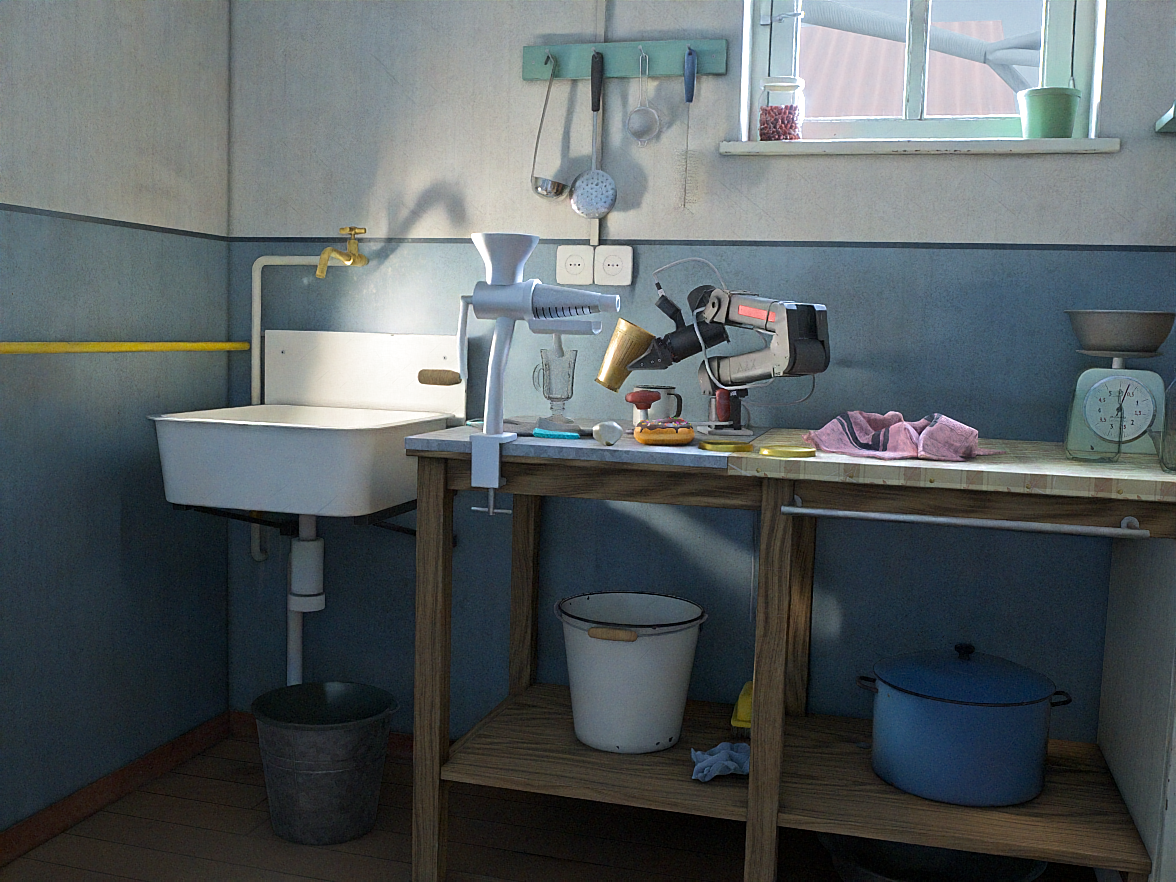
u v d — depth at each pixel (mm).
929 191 2323
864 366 2386
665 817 2438
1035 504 1767
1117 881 2002
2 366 2082
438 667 2042
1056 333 2281
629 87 2468
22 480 2145
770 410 2445
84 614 2332
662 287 2485
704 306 2266
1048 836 1837
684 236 2463
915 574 2393
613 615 2359
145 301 2467
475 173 2576
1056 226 2264
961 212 2310
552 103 2516
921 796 1976
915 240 2338
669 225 2470
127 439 2435
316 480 2164
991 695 1937
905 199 2337
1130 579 2060
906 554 2395
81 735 2340
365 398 2632
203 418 2424
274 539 2790
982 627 2366
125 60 2357
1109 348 2077
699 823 2412
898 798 1979
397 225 2636
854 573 2427
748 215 2423
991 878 2134
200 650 2734
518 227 2560
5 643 2124
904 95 2455
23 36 2081
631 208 2489
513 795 2530
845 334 2391
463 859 2215
